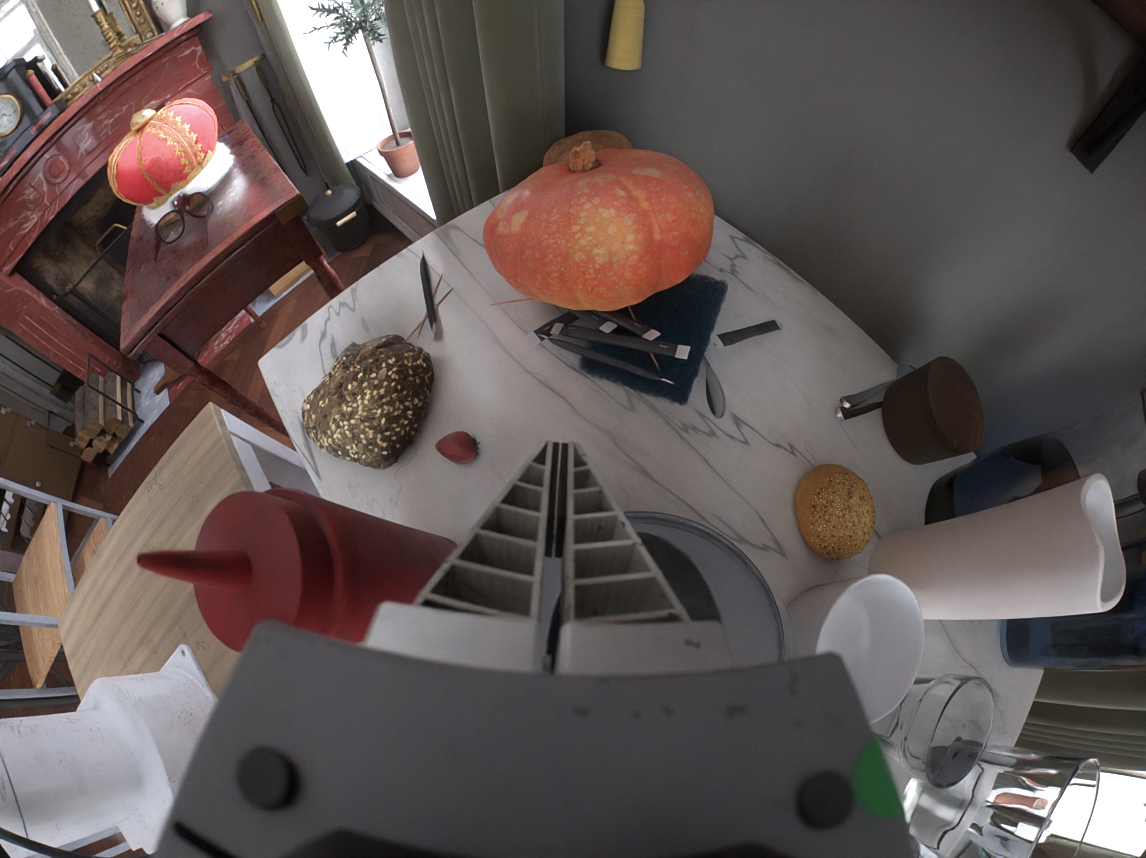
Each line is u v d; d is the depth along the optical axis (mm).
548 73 306
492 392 291
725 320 326
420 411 268
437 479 263
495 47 265
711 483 268
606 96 395
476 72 338
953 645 207
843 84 203
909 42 134
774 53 224
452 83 340
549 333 304
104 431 887
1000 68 92
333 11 598
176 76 560
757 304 336
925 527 206
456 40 291
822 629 172
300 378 292
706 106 319
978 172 162
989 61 95
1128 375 109
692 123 347
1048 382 192
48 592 371
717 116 319
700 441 280
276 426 811
